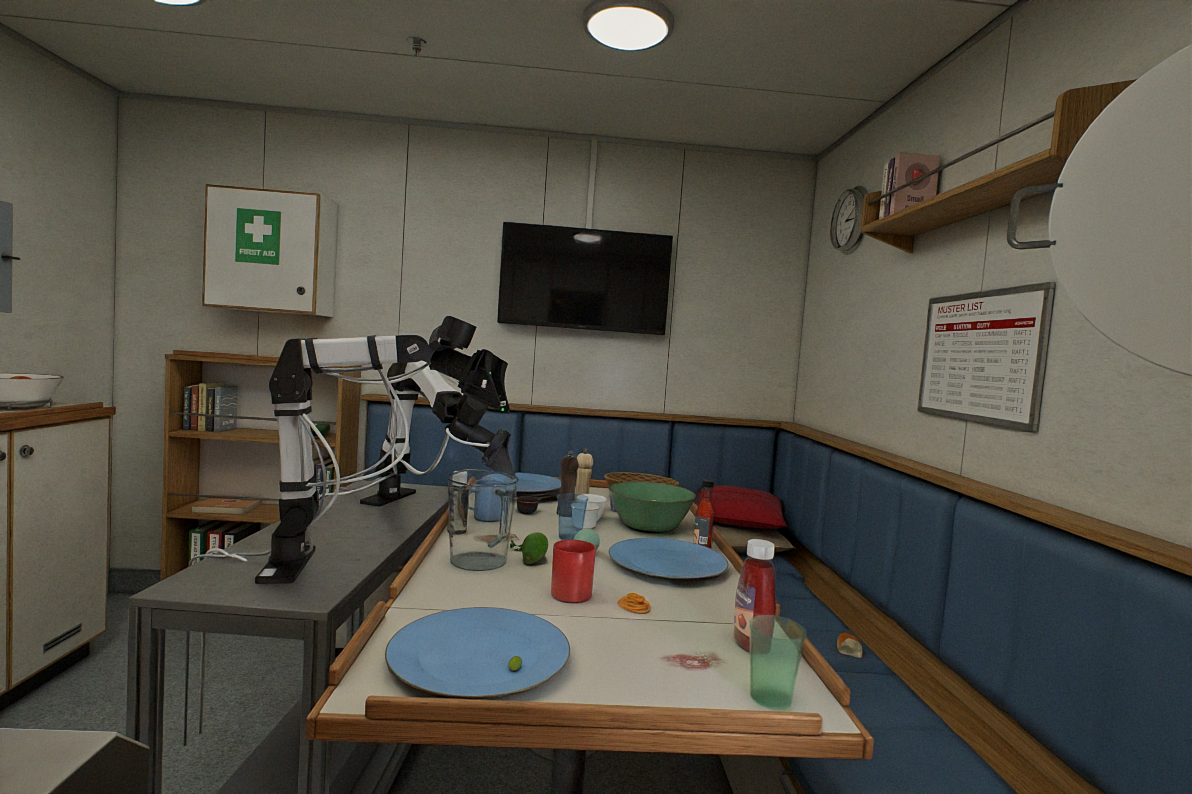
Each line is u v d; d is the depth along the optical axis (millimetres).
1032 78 1462
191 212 2617
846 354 2331
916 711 1377
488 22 1802
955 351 1667
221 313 2653
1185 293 778
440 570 1263
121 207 2601
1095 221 837
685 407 2789
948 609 1512
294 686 2096
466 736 765
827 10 1618
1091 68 1293
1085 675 1113
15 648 1824
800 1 1587
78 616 2060
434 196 2665
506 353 2730
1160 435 1091
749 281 2764
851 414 2258
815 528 2302
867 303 2195
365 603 2231
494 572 1273
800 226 2758
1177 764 942
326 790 1123
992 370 1518
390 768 1533
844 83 2024
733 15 1673
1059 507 1285
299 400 1223
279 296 2459
